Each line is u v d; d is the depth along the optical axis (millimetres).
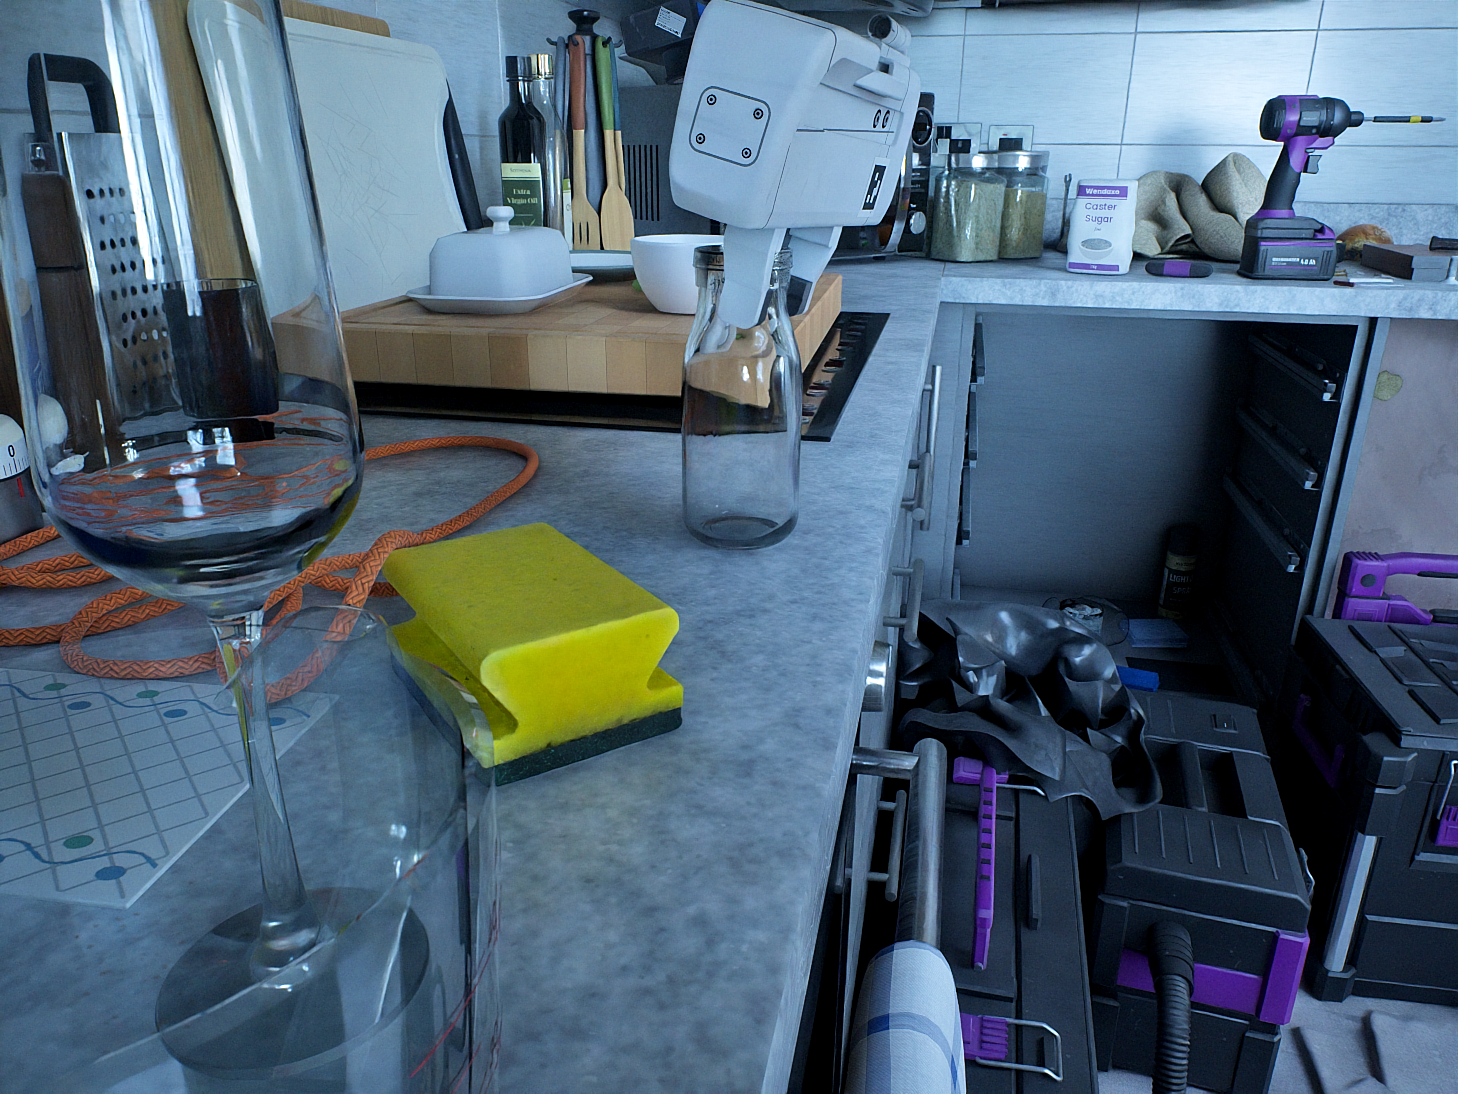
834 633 423
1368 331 1580
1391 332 2088
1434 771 1324
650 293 863
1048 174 2111
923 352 1020
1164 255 1937
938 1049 446
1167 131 2041
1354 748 1413
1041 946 988
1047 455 2246
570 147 1480
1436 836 1342
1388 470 2176
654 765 331
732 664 397
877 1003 473
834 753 340
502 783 320
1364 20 1915
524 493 593
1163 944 1197
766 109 363
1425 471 2162
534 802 312
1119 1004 1289
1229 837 1272
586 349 765
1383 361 2109
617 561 496
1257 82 1982
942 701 1463
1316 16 1928
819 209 441
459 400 793
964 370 1724
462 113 1326
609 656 327
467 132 1344
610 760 334
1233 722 1529
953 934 1002
